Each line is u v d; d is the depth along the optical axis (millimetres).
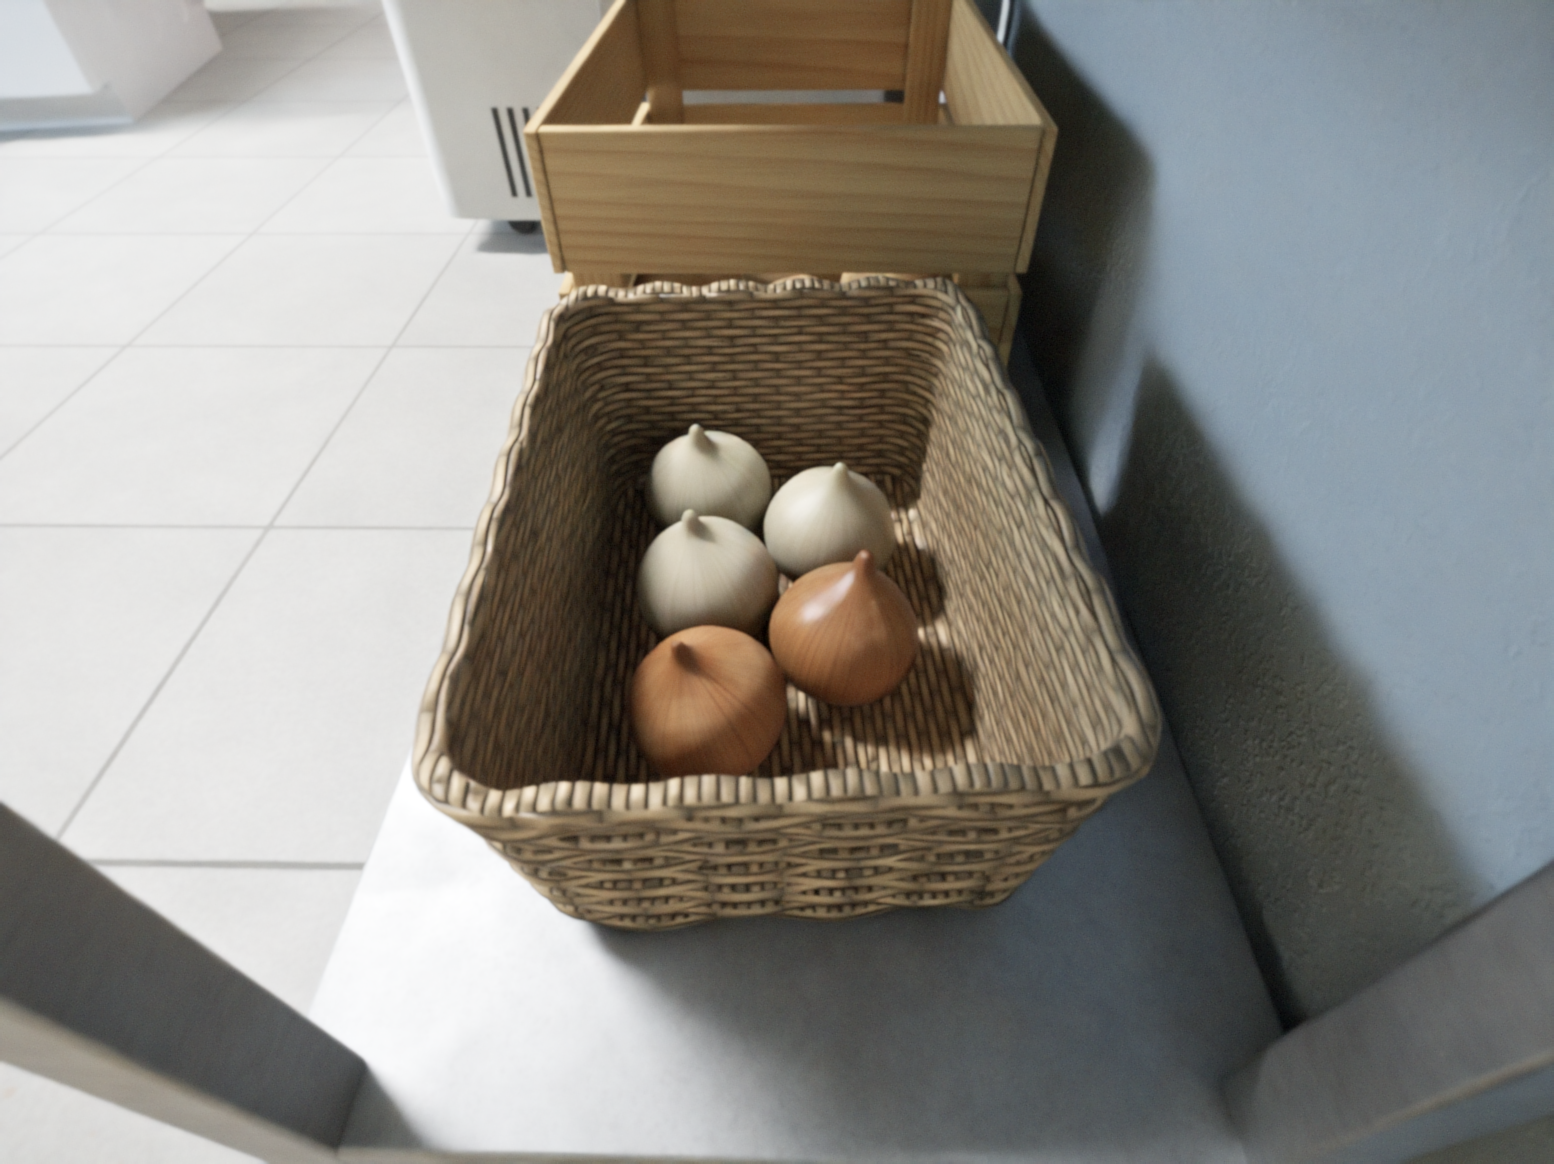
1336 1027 233
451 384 843
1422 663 256
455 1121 288
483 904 342
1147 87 462
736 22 741
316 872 478
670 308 453
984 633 385
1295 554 322
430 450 764
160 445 773
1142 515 464
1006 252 497
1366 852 280
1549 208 214
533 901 343
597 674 417
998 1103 291
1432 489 253
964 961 325
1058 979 320
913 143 454
